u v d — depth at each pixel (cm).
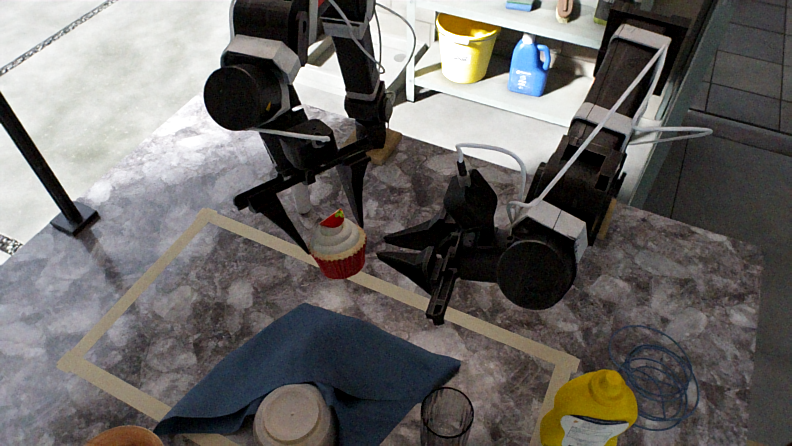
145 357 85.8
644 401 80.3
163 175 111.4
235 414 79.6
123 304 92.0
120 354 86.2
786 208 208.5
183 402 76.9
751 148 229.9
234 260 97.6
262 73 55.6
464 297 92.1
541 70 224.0
